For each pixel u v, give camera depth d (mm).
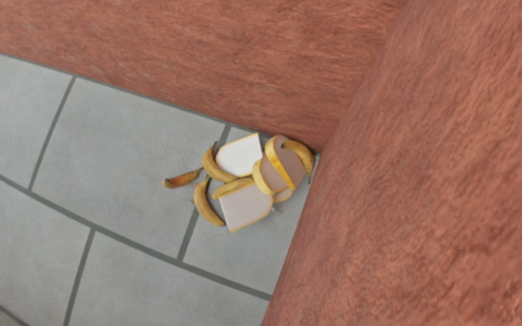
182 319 1047
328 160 774
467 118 140
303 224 856
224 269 1072
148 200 1112
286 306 581
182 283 1066
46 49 1007
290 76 683
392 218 206
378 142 318
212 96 959
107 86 1182
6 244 1091
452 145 149
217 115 1122
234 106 979
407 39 314
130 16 637
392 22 416
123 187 1120
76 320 1045
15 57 1221
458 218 122
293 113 874
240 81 793
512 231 85
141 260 1080
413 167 197
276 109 889
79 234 1095
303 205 1102
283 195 1077
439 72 195
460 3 179
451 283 110
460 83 157
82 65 1063
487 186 107
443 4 216
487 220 101
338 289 274
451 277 112
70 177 1129
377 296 181
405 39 324
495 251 90
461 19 173
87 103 1173
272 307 867
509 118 103
